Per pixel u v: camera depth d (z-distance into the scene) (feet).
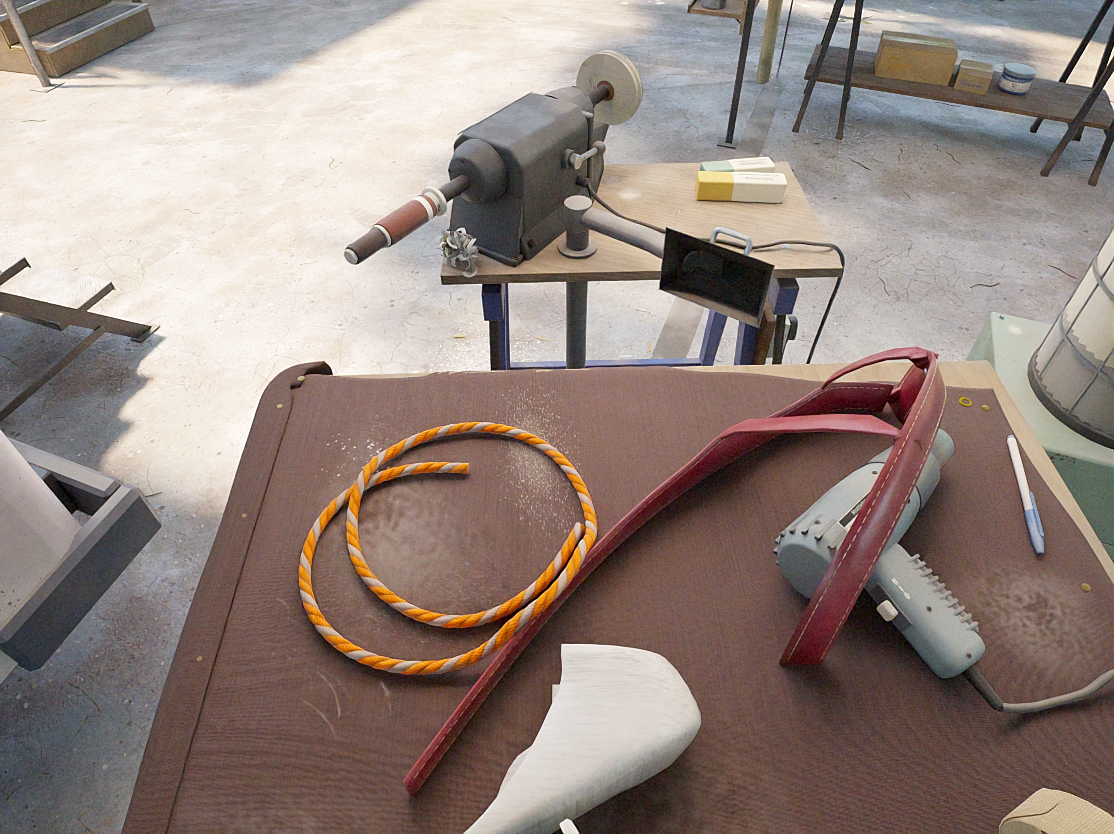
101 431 6.305
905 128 10.337
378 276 7.856
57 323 6.276
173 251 8.264
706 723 1.783
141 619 5.037
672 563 2.105
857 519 1.683
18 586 3.284
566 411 2.528
